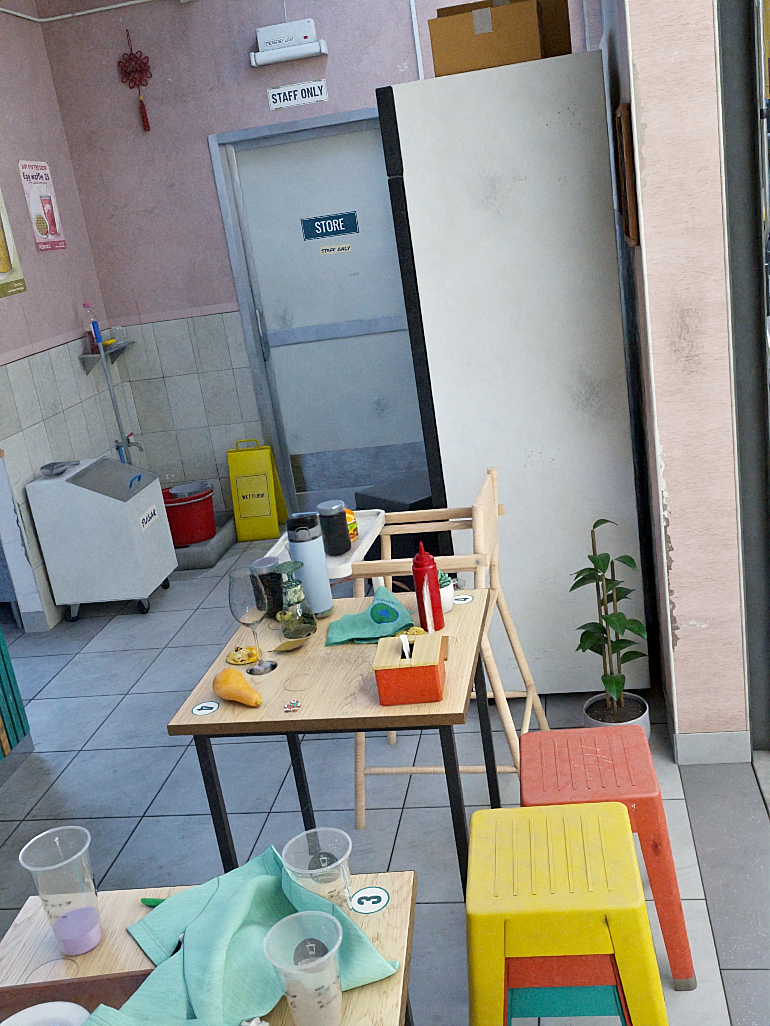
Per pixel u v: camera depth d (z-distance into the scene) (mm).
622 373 2926
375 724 1932
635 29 2312
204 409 5540
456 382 3011
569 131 2744
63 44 5047
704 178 2388
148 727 3567
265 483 5401
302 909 1337
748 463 2636
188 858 2792
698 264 2451
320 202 5212
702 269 2453
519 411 3008
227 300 5327
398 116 2801
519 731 3178
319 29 4838
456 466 3093
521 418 3014
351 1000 1249
